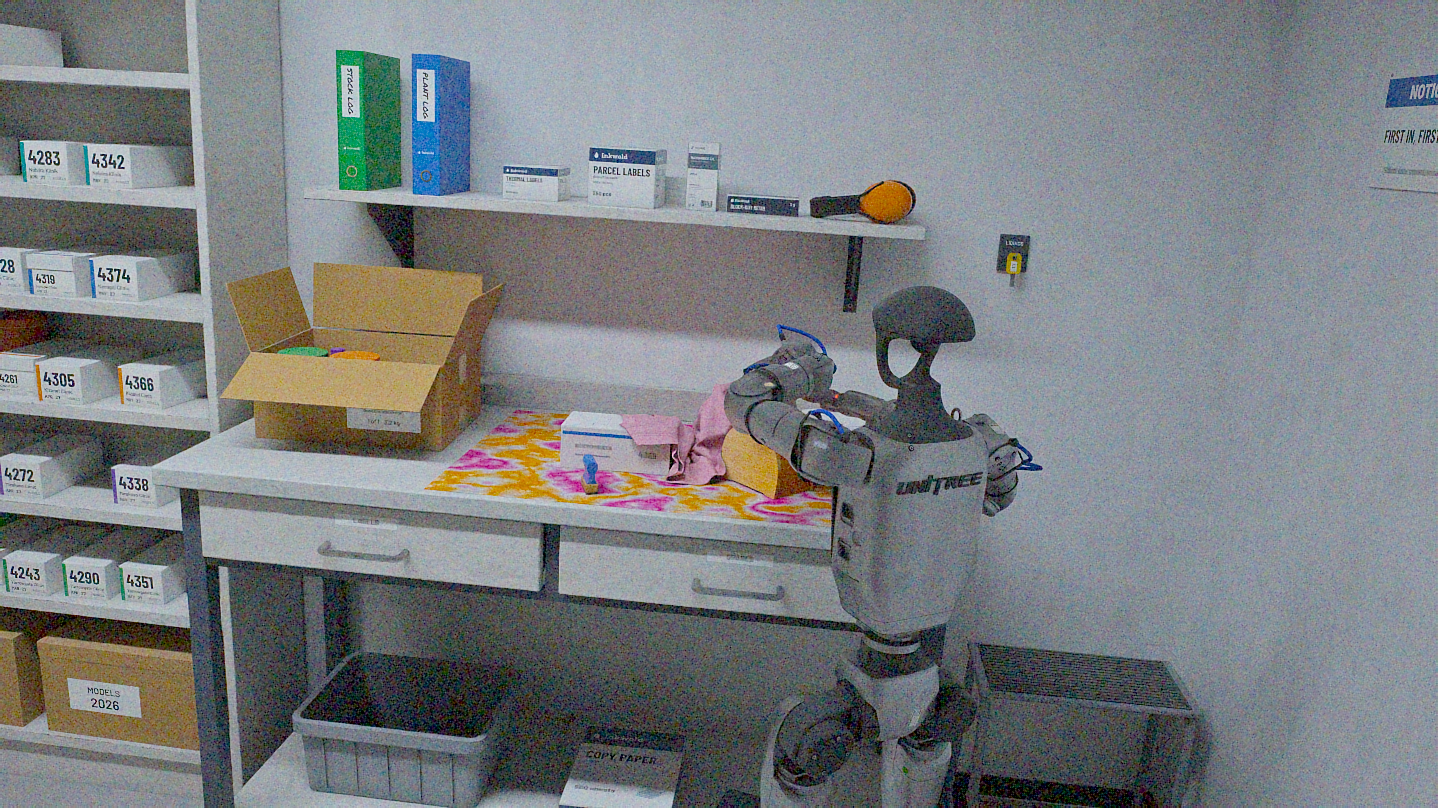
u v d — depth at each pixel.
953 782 2.377
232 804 2.019
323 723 2.062
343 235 2.287
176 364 2.171
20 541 2.324
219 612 1.921
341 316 2.198
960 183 2.126
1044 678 2.125
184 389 2.184
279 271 2.123
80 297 2.081
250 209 2.133
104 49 2.223
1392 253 1.571
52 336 2.397
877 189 1.963
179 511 2.185
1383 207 1.607
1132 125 2.065
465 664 2.322
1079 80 2.055
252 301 1.993
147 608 2.226
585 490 1.781
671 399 2.268
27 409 2.126
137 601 2.248
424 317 2.190
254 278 2.020
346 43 2.187
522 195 2.049
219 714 1.948
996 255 2.153
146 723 2.294
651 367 2.286
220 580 2.170
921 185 2.135
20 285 2.103
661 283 2.239
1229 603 2.064
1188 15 2.006
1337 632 1.640
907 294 1.416
